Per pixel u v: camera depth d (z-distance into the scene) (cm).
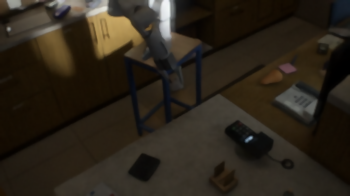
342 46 112.0
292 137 135.7
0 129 212.0
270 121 143.9
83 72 234.4
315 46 191.8
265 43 341.4
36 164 227.6
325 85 118.4
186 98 276.9
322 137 116.7
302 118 141.5
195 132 141.2
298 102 148.0
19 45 192.0
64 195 118.6
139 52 198.1
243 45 339.7
